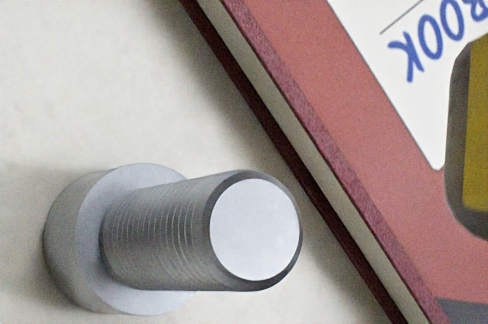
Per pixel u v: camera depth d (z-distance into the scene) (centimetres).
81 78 23.7
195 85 24.9
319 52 24.4
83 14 23.8
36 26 23.3
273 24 23.9
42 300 22.8
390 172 25.0
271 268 17.9
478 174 7.8
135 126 24.1
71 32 23.7
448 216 25.6
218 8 24.4
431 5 26.0
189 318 24.3
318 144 24.2
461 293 25.6
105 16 24.1
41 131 23.1
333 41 24.6
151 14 24.6
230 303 24.7
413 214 25.1
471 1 26.6
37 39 23.3
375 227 24.7
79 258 21.1
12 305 22.5
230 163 25.1
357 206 24.5
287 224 18.1
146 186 21.9
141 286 21.1
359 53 24.9
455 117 8.4
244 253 17.7
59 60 23.5
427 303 25.1
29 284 22.7
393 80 25.3
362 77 24.9
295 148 25.6
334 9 24.7
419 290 25.1
